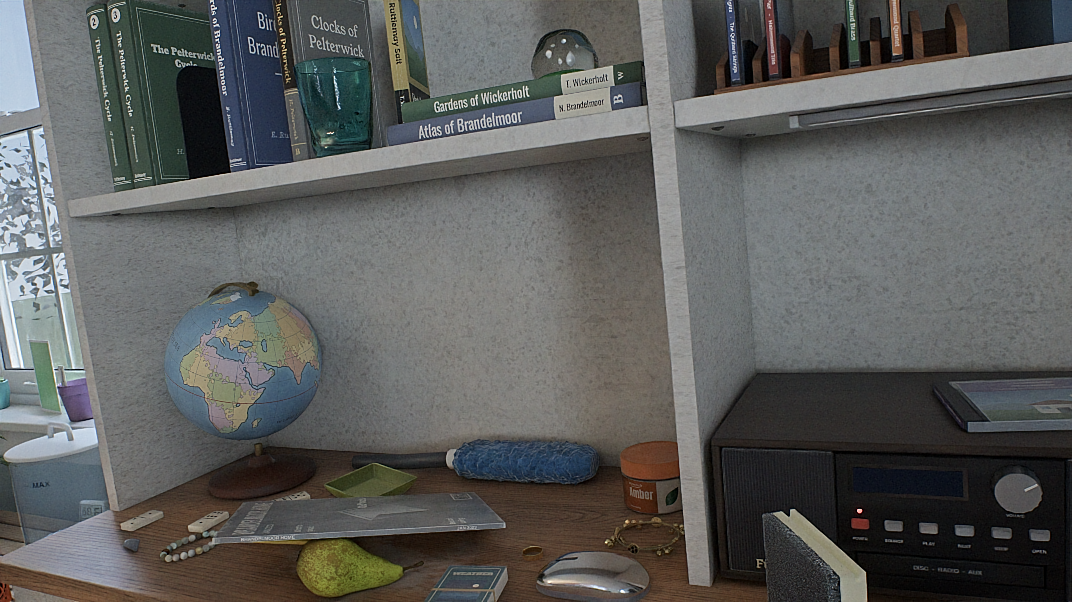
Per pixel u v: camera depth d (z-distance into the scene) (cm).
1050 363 77.1
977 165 77.3
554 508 88.5
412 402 112.8
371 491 98.1
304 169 79.7
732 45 63.2
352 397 117.6
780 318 88.2
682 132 64.7
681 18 66.2
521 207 100.2
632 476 84.5
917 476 58.1
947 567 58.2
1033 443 55.7
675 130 62.7
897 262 82.0
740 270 84.3
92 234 100.5
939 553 58.4
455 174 99.0
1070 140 73.4
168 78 97.7
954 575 58.0
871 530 60.3
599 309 97.7
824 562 51.2
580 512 86.6
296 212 116.6
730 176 81.7
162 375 109.3
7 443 163.9
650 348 95.6
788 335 88.1
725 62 66.2
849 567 50.8
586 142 68.0
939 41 69.0
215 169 98.5
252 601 73.3
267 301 103.3
